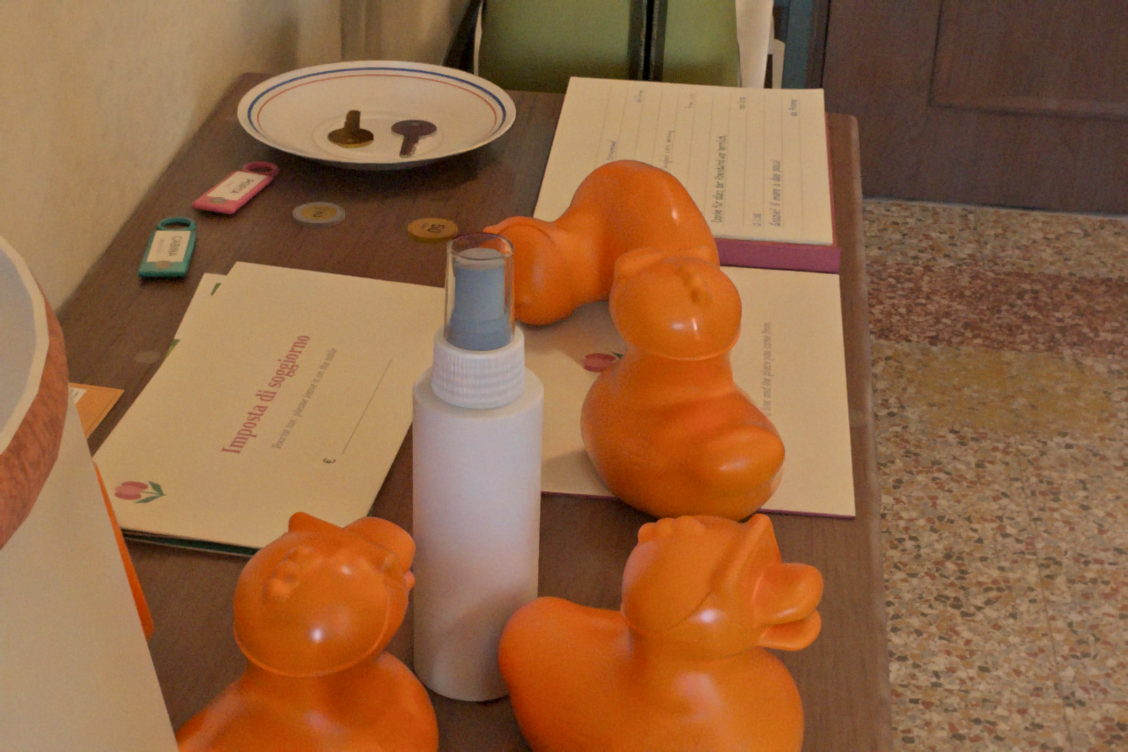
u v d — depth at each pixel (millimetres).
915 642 2004
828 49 2900
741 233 918
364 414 778
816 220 935
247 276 879
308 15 1314
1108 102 2889
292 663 535
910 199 3017
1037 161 2945
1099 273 2802
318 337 833
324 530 553
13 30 791
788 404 800
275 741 540
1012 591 2090
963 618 2044
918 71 2900
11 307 226
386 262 911
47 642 188
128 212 960
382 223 950
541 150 1039
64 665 191
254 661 542
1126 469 2322
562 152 1000
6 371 239
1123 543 2180
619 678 573
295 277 881
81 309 859
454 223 947
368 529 567
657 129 1032
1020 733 1879
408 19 1696
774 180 976
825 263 913
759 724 563
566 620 592
